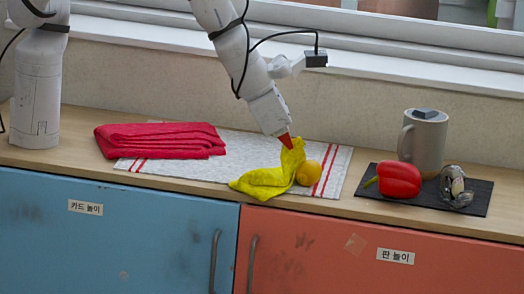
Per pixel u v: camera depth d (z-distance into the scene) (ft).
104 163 9.401
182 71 10.318
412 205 9.155
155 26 10.610
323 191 9.224
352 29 10.565
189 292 9.309
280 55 9.110
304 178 9.180
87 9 10.738
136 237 9.267
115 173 9.244
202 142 9.673
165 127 9.818
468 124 10.028
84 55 10.426
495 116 9.975
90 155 9.521
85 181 9.245
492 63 10.272
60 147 9.616
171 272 9.292
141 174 9.268
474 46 10.428
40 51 9.345
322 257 9.060
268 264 9.145
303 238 9.048
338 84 10.124
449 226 8.909
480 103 9.968
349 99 10.141
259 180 9.158
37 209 9.345
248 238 9.119
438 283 8.962
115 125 9.785
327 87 10.146
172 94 10.384
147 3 10.808
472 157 10.092
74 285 9.454
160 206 9.172
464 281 8.925
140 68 10.373
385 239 8.944
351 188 9.362
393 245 8.946
